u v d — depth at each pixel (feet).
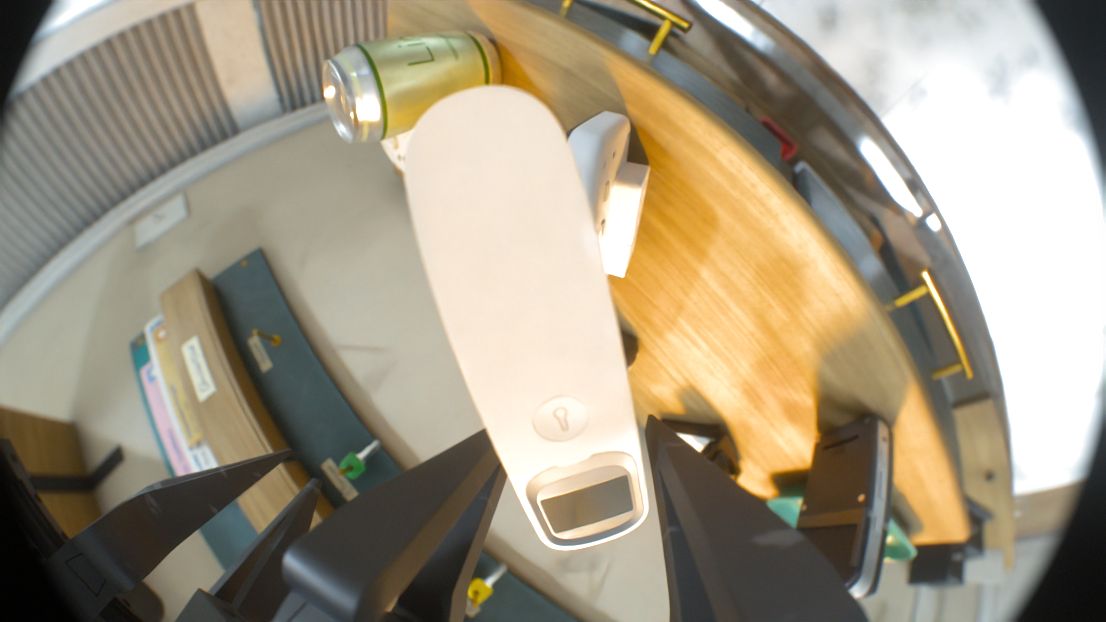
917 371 0.343
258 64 1.068
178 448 0.523
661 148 0.505
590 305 0.205
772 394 0.620
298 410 0.813
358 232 1.249
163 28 0.481
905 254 1.559
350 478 0.732
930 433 0.316
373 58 0.390
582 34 0.464
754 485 0.854
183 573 0.362
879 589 1.033
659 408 1.001
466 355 0.202
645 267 0.703
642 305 0.782
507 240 0.190
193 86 0.842
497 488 0.260
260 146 1.271
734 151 0.419
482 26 0.563
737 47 1.736
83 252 0.526
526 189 0.185
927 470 0.332
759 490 0.848
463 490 0.197
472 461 0.222
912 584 0.619
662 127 0.478
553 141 0.180
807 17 0.283
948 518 0.281
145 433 0.513
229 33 0.798
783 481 0.735
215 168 1.096
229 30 0.786
